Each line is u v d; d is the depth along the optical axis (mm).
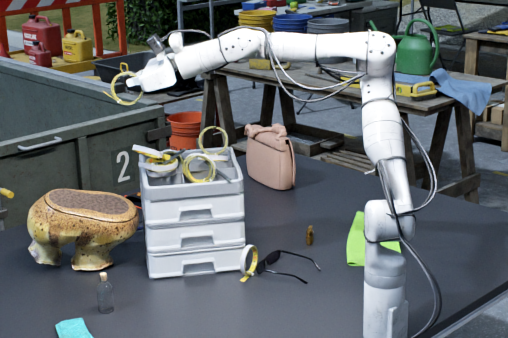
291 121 5646
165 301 2163
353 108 7185
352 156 4935
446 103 4149
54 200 2258
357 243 2463
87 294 2210
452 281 2232
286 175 2885
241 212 2276
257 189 2931
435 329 2019
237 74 4993
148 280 2280
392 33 8678
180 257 2275
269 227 2608
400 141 1930
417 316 2058
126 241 2532
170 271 2282
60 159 3016
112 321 2070
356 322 2038
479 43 5964
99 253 2325
